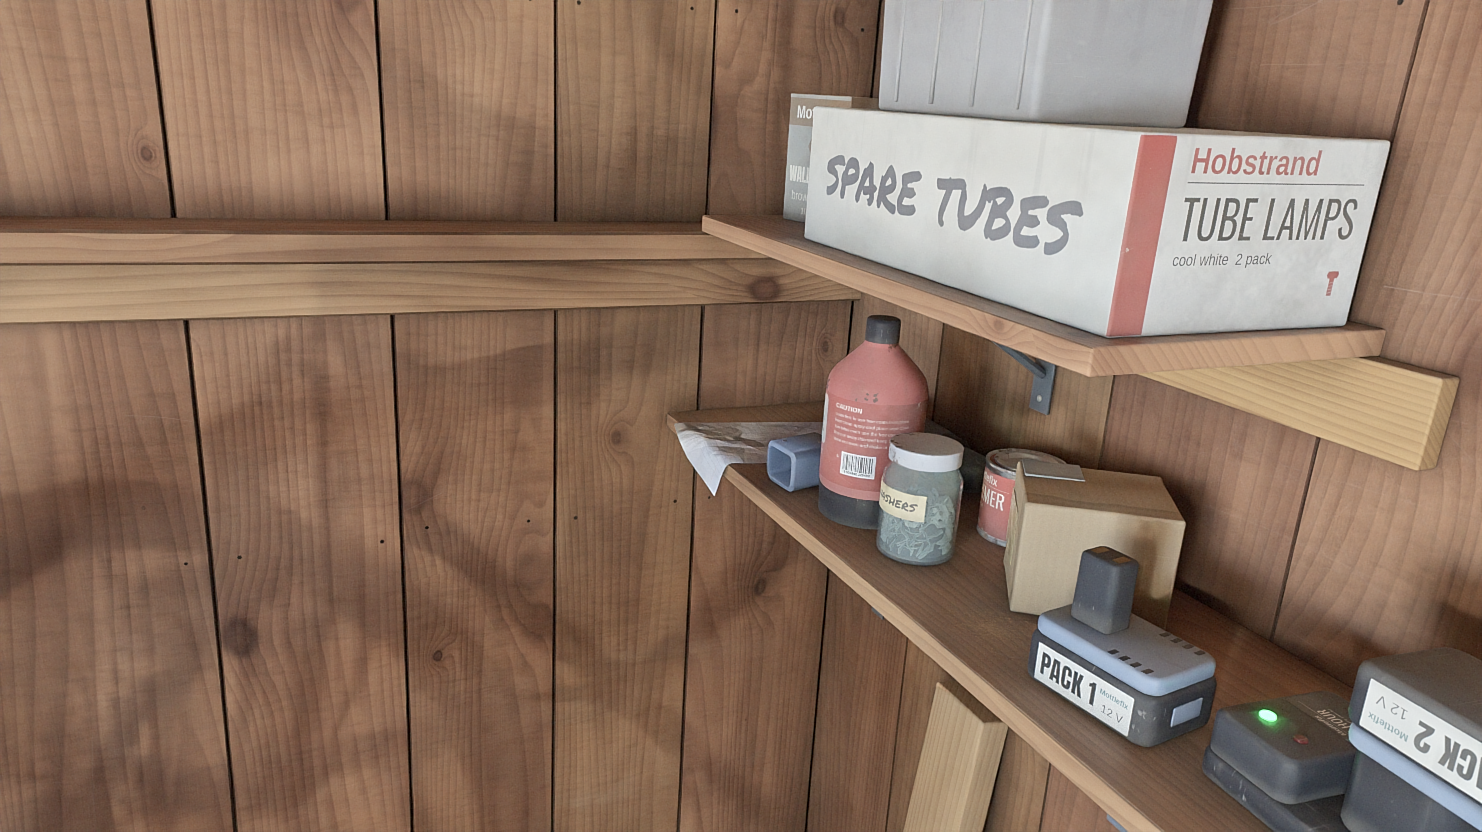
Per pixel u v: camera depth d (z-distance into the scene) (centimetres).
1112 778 65.8
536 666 136.9
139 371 108.0
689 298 128.1
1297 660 81.6
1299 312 71.8
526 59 114.1
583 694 141.1
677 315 130.2
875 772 143.8
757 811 159.9
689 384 133.8
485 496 127.1
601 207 122.3
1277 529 83.1
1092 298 66.8
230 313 108.0
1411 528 73.5
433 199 114.5
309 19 104.8
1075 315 68.4
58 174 100.4
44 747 115.3
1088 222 66.7
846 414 98.4
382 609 126.0
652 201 124.6
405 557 125.3
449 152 113.7
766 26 123.9
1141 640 72.6
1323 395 76.4
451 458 123.9
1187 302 67.6
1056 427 105.3
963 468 108.4
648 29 118.5
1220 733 65.3
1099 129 65.6
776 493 108.6
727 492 140.8
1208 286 67.9
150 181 103.5
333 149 109.1
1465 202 68.9
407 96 110.4
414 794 135.2
